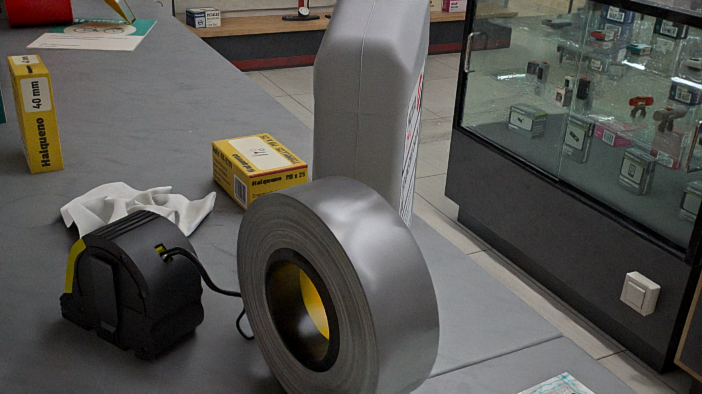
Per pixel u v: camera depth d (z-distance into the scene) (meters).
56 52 1.099
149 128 0.827
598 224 1.908
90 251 0.447
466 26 2.286
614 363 1.904
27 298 0.512
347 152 0.439
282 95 3.847
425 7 0.460
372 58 0.410
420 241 0.613
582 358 0.478
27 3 1.181
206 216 0.637
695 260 1.663
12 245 0.577
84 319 0.478
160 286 0.433
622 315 1.885
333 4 4.614
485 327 0.505
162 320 0.445
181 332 0.462
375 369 0.351
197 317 0.471
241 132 0.829
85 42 1.150
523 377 0.458
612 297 1.907
